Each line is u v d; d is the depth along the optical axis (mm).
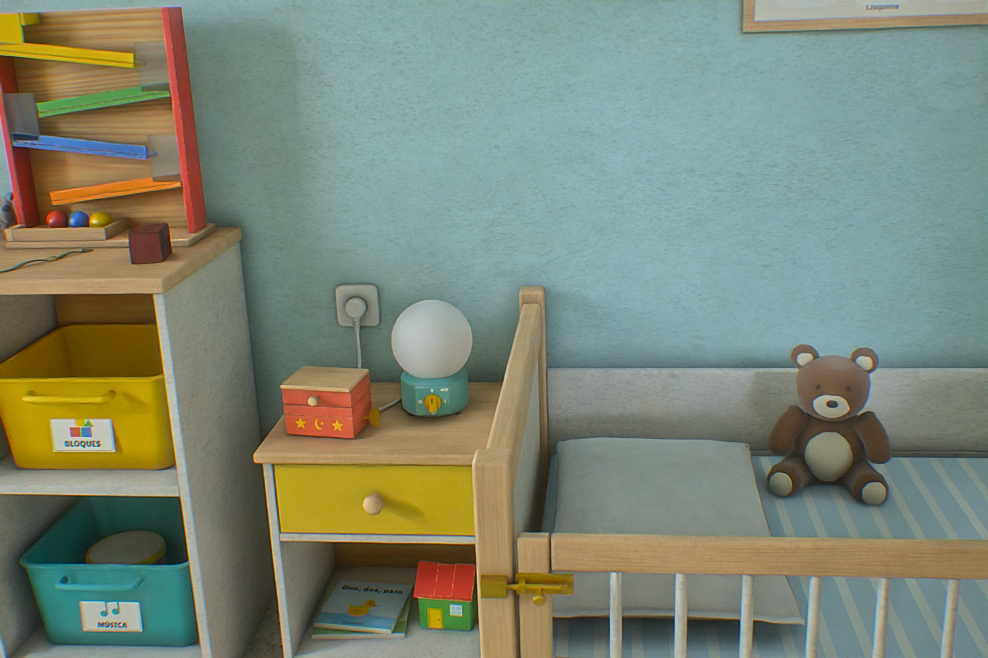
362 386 1821
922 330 1945
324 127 1944
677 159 1897
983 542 1221
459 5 1856
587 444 1856
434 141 1932
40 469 1849
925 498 1794
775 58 1829
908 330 1948
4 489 1798
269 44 1909
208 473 1846
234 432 1976
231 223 2018
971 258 1897
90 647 1941
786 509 1774
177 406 1718
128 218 1945
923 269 1911
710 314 1976
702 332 1988
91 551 2089
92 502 2161
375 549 2171
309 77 1920
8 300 1918
